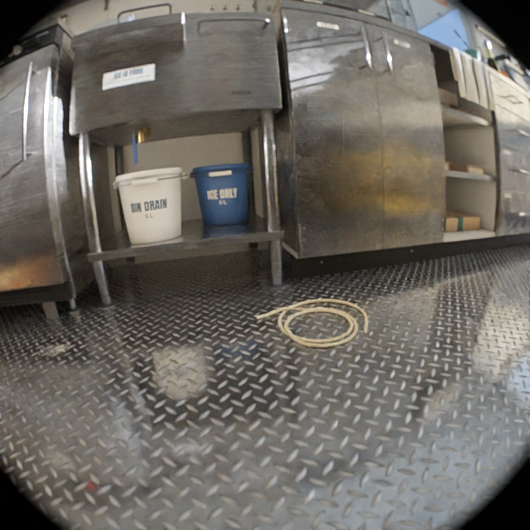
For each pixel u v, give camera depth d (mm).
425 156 858
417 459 279
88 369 511
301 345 590
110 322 718
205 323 706
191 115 736
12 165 534
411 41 724
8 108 479
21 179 553
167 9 934
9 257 597
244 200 1026
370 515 217
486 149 1002
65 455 290
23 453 264
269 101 729
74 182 754
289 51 687
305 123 760
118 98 643
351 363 513
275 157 799
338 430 362
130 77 631
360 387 445
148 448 336
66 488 233
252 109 737
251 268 1097
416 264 1018
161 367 533
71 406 398
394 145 827
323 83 733
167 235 836
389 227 901
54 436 321
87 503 221
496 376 382
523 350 420
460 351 483
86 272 828
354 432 353
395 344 552
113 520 207
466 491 201
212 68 671
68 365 517
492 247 1142
